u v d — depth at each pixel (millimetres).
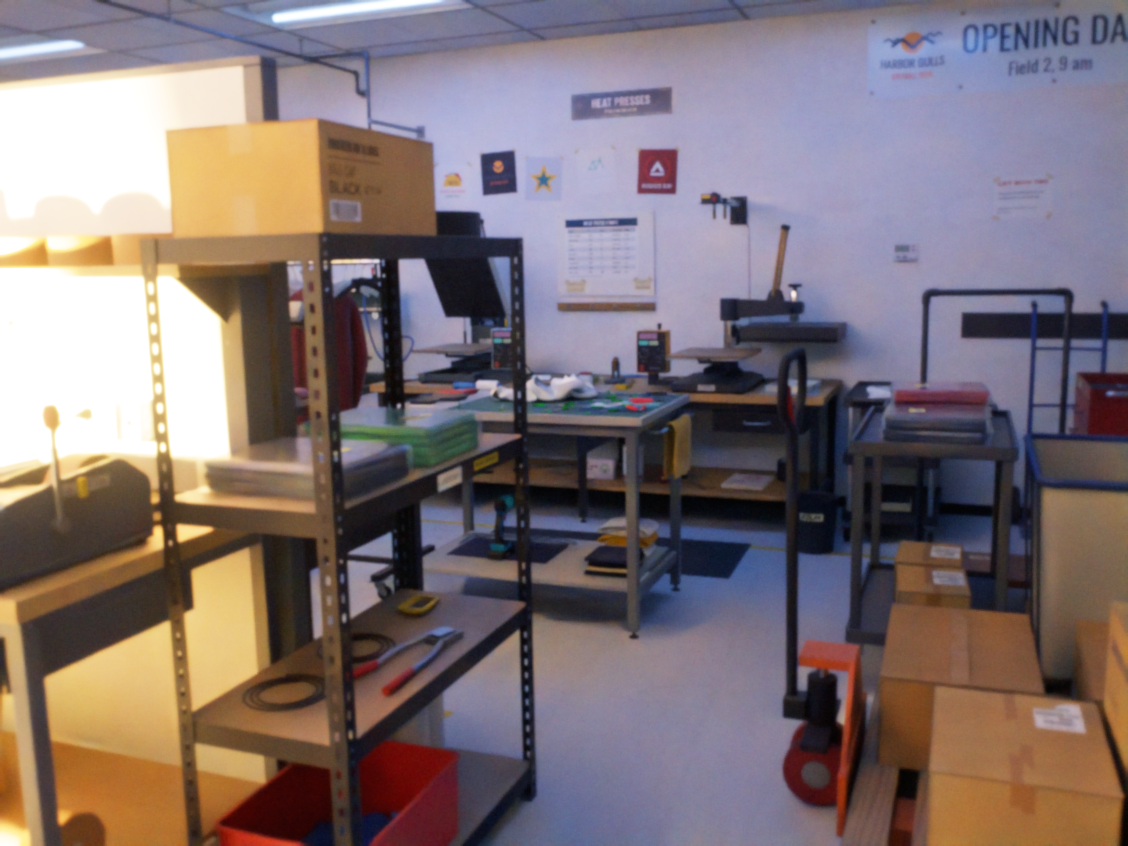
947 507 5826
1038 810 2103
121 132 2447
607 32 6111
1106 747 2249
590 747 3135
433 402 4345
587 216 6328
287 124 1858
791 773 2780
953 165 5558
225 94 2327
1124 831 2177
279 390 2394
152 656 2658
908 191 5659
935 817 2180
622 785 2904
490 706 3438
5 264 2340
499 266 6600
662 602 4441
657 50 6037
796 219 5896
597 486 5797
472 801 2637
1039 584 3252
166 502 2027
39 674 1826
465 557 4458
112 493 2015
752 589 4588
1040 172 5411
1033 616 3726
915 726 2687
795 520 2751
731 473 6067
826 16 5676
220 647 2571
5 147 2584
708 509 6054
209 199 1935
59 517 1875
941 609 3192
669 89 6040
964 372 5693
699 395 5425
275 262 2359
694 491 5622
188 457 2474
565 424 3996
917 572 3698
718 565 4944
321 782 2540
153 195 2440
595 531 5618
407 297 6871
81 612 1921
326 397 1852
